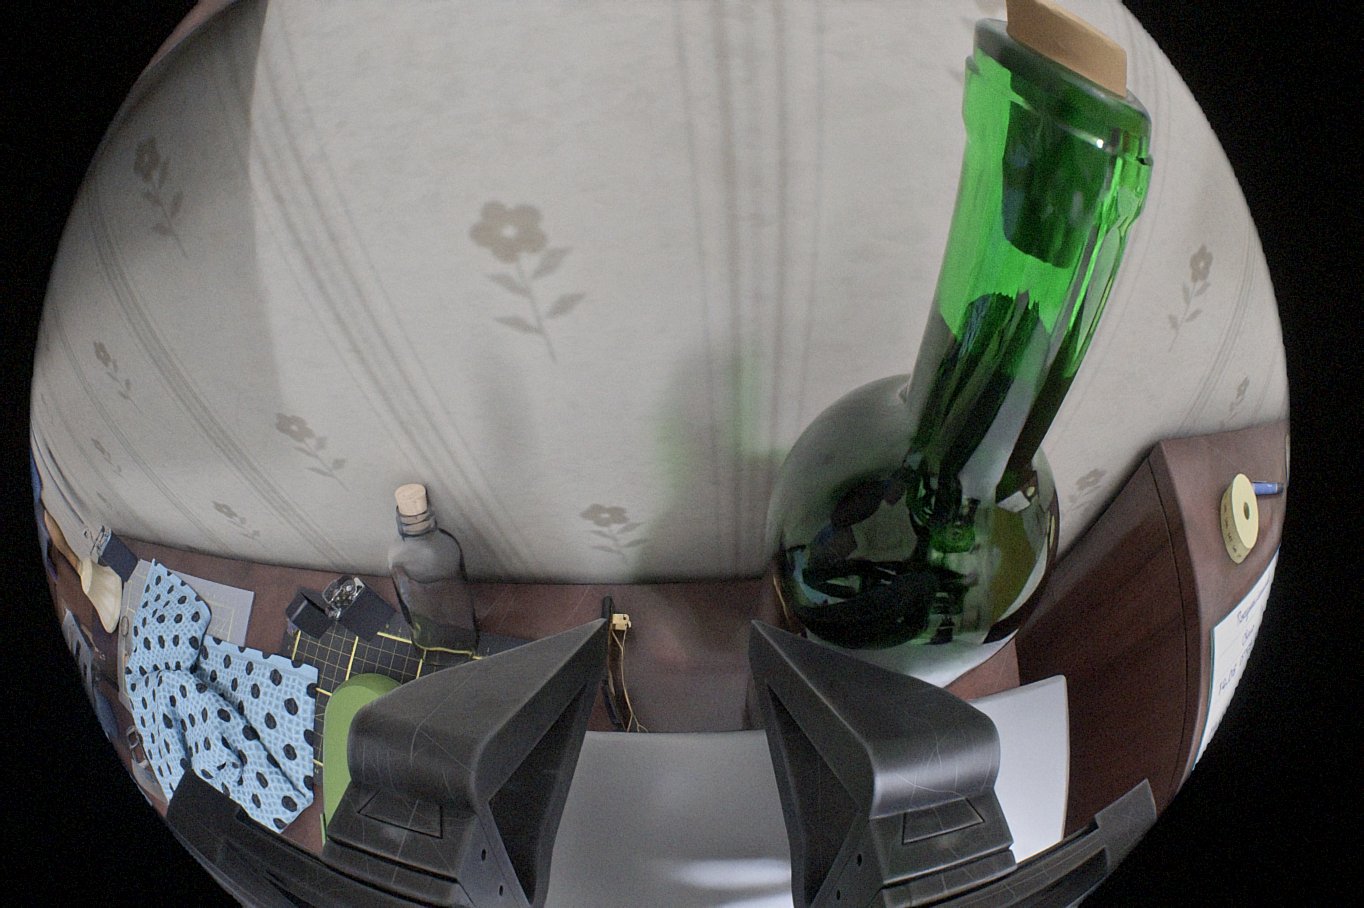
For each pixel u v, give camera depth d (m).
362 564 0.359
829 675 0.093
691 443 0.242
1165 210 0.126
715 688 0.295
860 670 0.094
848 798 0.091
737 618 0.317
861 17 0.106
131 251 0.142
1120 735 0.210
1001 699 0.140
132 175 0.112
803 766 0.099
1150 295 0.159
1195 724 0.122
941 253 0.162
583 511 0.287
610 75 0.124
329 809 0.220
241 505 0.306
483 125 0.134
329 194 0.145
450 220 0.158
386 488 0.277
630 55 0.119
